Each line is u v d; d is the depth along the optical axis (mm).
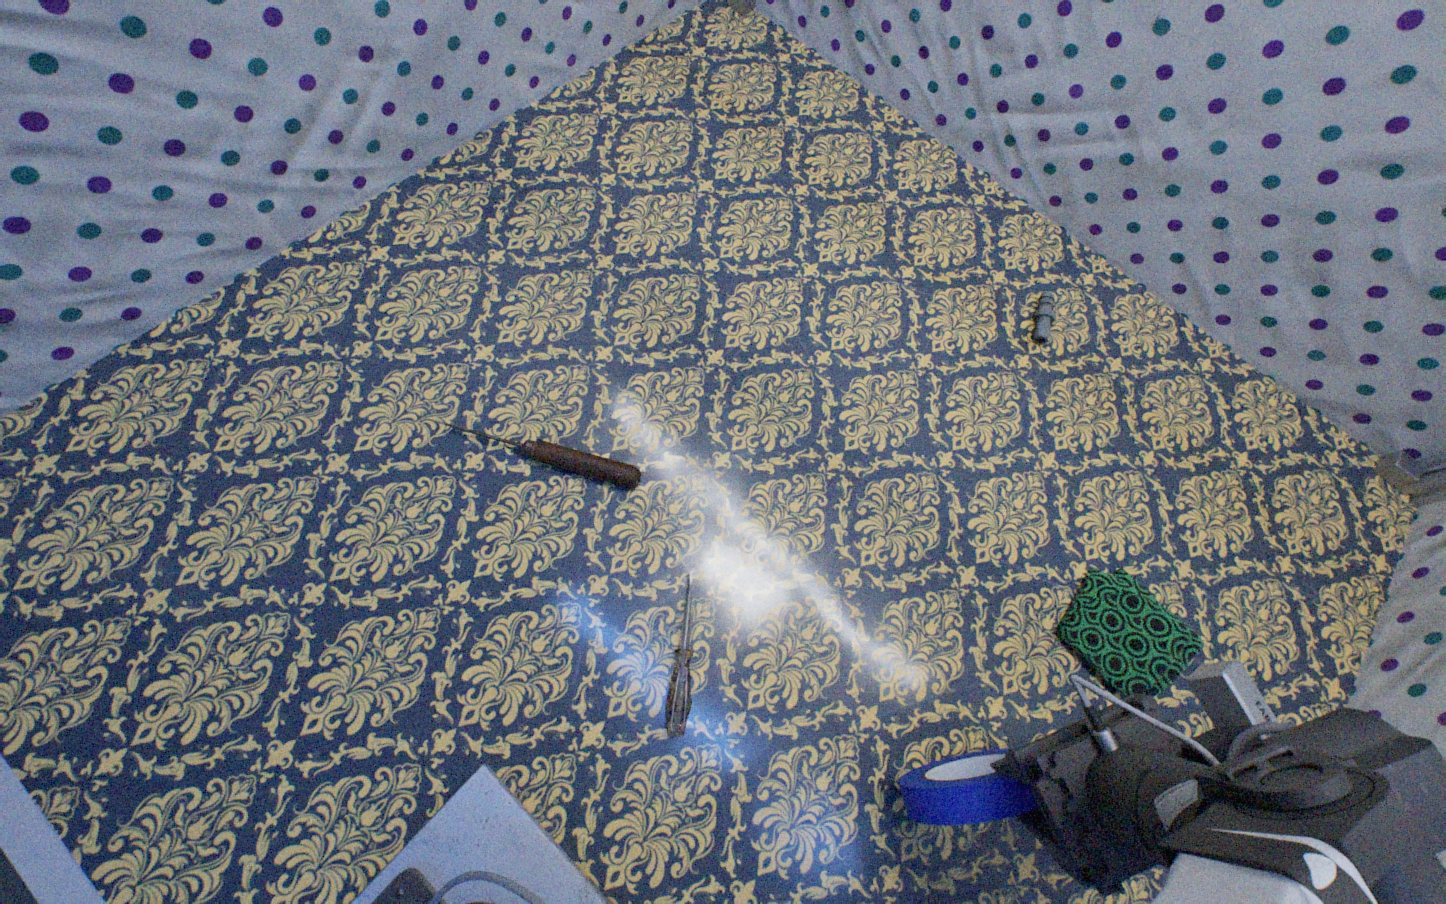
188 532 569
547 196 769
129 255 577
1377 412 742
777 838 533
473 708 542
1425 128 564
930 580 639
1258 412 776
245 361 638
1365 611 687
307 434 617
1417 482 736
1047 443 720
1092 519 689
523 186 770
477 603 576
